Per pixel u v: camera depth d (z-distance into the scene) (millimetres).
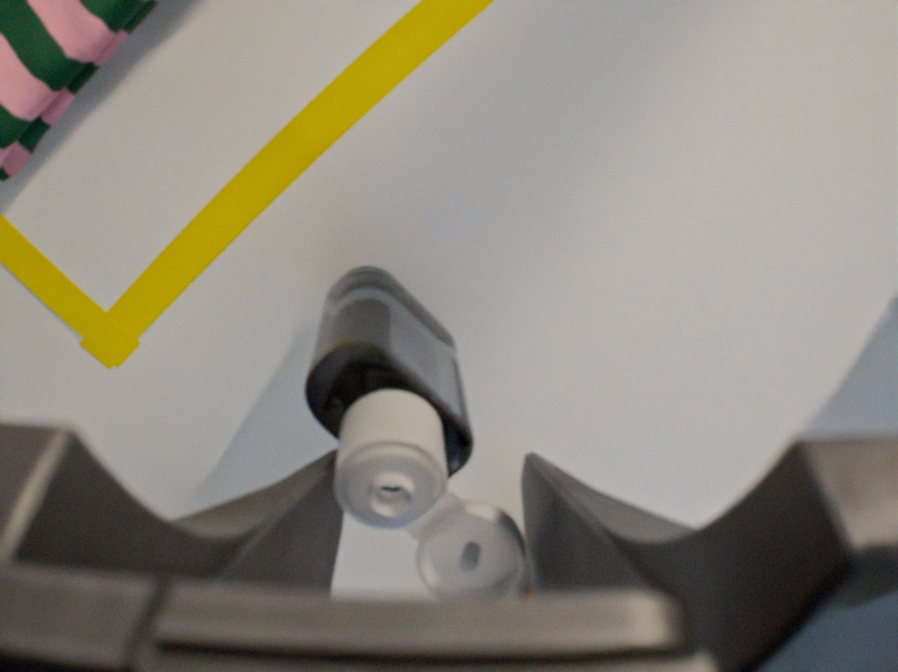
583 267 202
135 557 52
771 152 191
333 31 168
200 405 211
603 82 179
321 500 125
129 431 213
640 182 192
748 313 213
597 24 173
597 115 183
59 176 176
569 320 209
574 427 225
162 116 173
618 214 196
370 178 186
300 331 203
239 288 196
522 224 195
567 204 193
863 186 197
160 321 198
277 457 221
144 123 173
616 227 197
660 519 94
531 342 211
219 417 213
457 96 178
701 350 217
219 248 190
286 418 215
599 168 189
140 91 170
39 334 196
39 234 183
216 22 164
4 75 149
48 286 189
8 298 190
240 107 174
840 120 188
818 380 227
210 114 174
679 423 228
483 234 195
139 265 190
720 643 54
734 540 53
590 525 94
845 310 216
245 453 219
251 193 184
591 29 173
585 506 103
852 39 177
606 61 177
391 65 173
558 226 196
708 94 182
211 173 181
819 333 218
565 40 174
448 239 195
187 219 186
